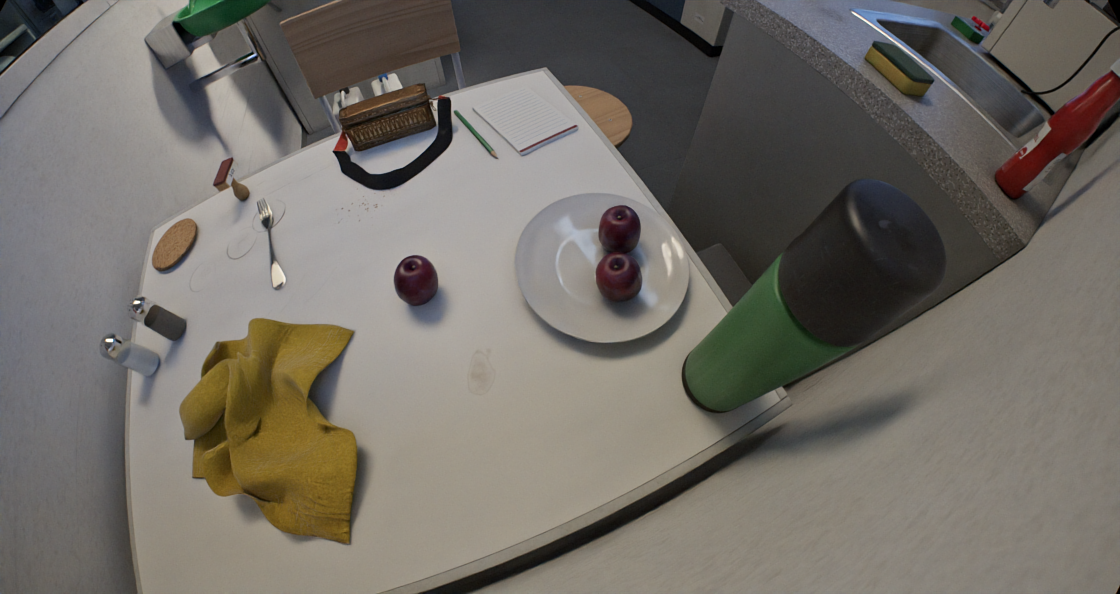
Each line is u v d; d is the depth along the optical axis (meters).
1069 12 0.325
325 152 0.537
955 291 0.369
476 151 0.525
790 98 0.519
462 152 0.524
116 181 0.432
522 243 0.427
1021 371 0.101
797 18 0.457
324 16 0.637
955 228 0.344
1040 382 0.083
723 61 0.614
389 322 0.403
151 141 0.540
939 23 0.613
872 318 0.152
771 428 0.422
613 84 1.816
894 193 0.148
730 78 0.619
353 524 0.306
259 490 0.282
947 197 0.342
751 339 0.235
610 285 0.371
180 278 0.431
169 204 0.581
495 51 1.988
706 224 0.897
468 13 2.285
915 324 0.403
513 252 0.444
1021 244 0.265
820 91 0.461
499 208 0.475
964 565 0.052
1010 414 0.086
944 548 0.062
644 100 1.753
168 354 0.377
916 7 0.658
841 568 0.087
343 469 0.309
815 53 0.436
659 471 0.335
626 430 0.353
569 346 0.392
